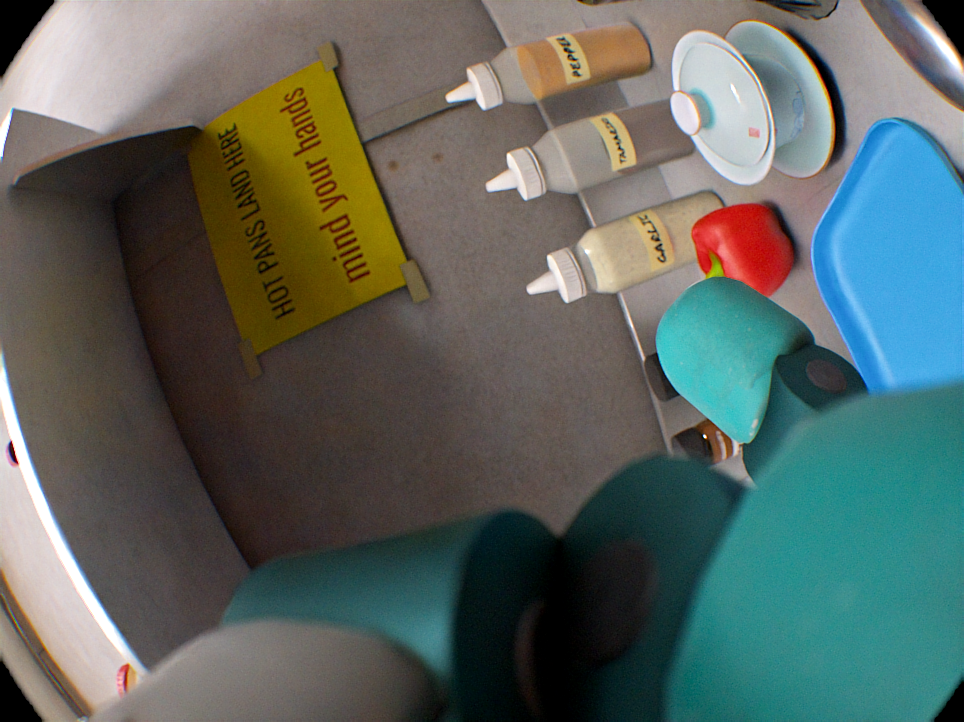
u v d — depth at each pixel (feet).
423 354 1.768
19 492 1.777
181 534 1.498
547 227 1.720
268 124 1.598
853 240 0.797
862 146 0.570
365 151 1.649
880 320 0.792
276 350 1.742
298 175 1.638
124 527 1.192
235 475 1.807
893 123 0.484
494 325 1.763
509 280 1.742
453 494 1.850
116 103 1.512
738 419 0.210
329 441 1.801
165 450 1.609
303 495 1.829
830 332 1.025
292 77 1.571
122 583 1.054
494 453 1.832
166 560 1.340
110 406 1.343
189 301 1.696
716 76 0.690
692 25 0.963
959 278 0.480
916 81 0.364
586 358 1.794
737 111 0.696
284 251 1.679
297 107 1.594
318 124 1.611
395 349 1.761
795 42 0.592
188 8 1.456
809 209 0.925
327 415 1.786
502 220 1.710
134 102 1.526
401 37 1.579
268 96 1.577
